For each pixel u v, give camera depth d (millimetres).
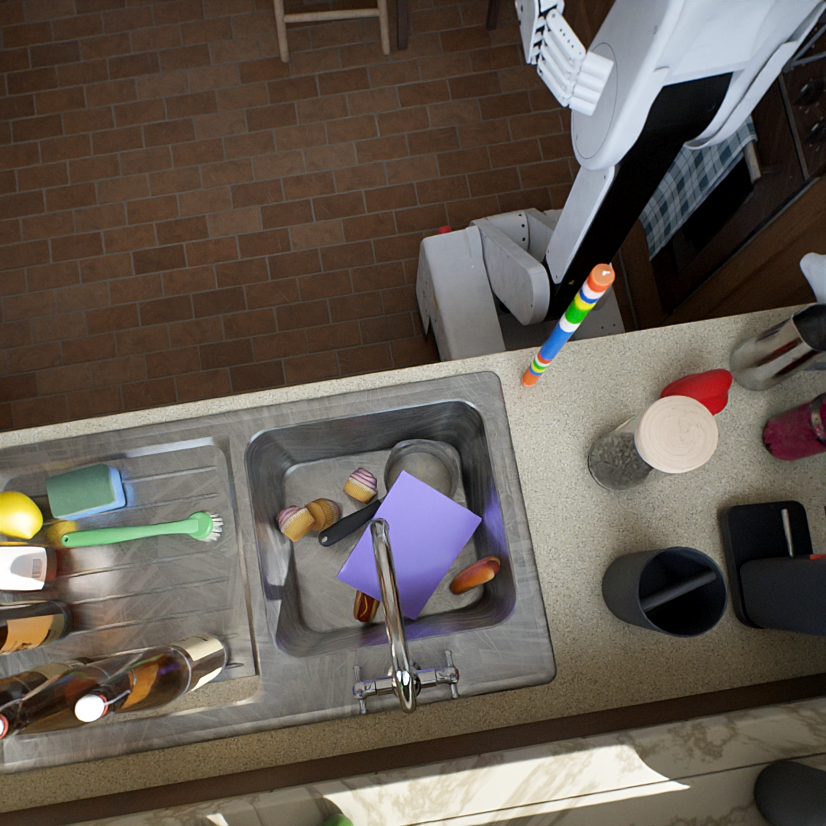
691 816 486
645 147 675
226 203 1685
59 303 1654
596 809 487
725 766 490
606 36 598
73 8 1757
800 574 546
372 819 486
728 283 1140
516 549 668
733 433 685
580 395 691
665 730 506
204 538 652
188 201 1686
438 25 1748
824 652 657
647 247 1416
